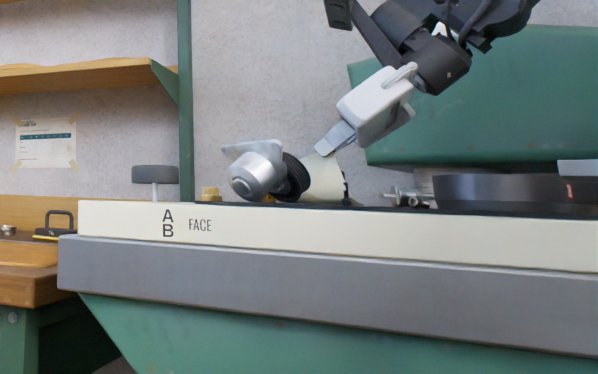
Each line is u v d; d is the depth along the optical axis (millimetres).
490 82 859
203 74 1516
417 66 610
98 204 650
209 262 572
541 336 440
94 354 1012
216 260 569
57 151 1685
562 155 790
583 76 787
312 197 703
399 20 689
